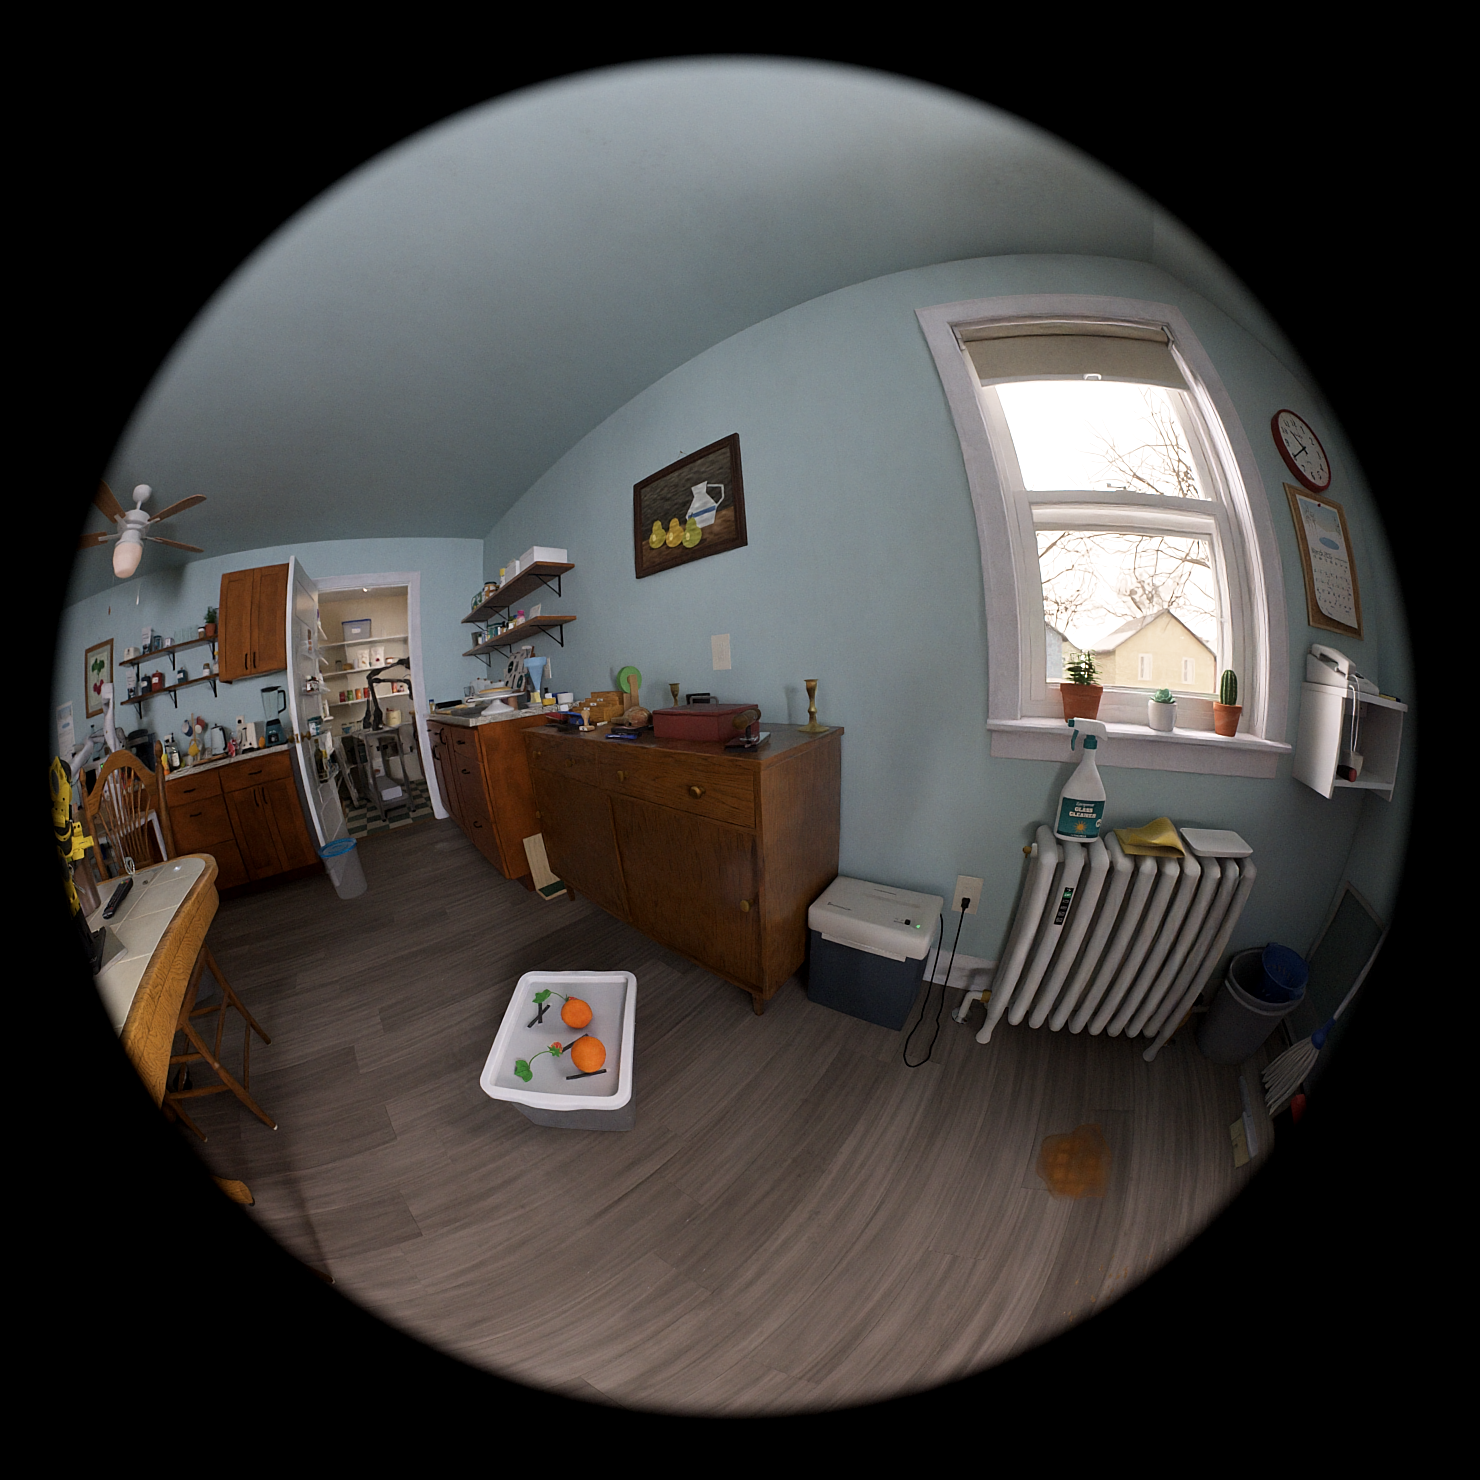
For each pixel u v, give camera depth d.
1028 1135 0.391
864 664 1.050
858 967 0.914
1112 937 0.561
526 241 0.361
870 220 0.371
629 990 0.866
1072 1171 0.231
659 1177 0.470
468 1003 0.942
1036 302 0.381
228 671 1.031
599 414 1.486
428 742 2.622
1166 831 0.488
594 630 1.821
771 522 1.134
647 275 0.645
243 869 1.002
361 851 1.962
